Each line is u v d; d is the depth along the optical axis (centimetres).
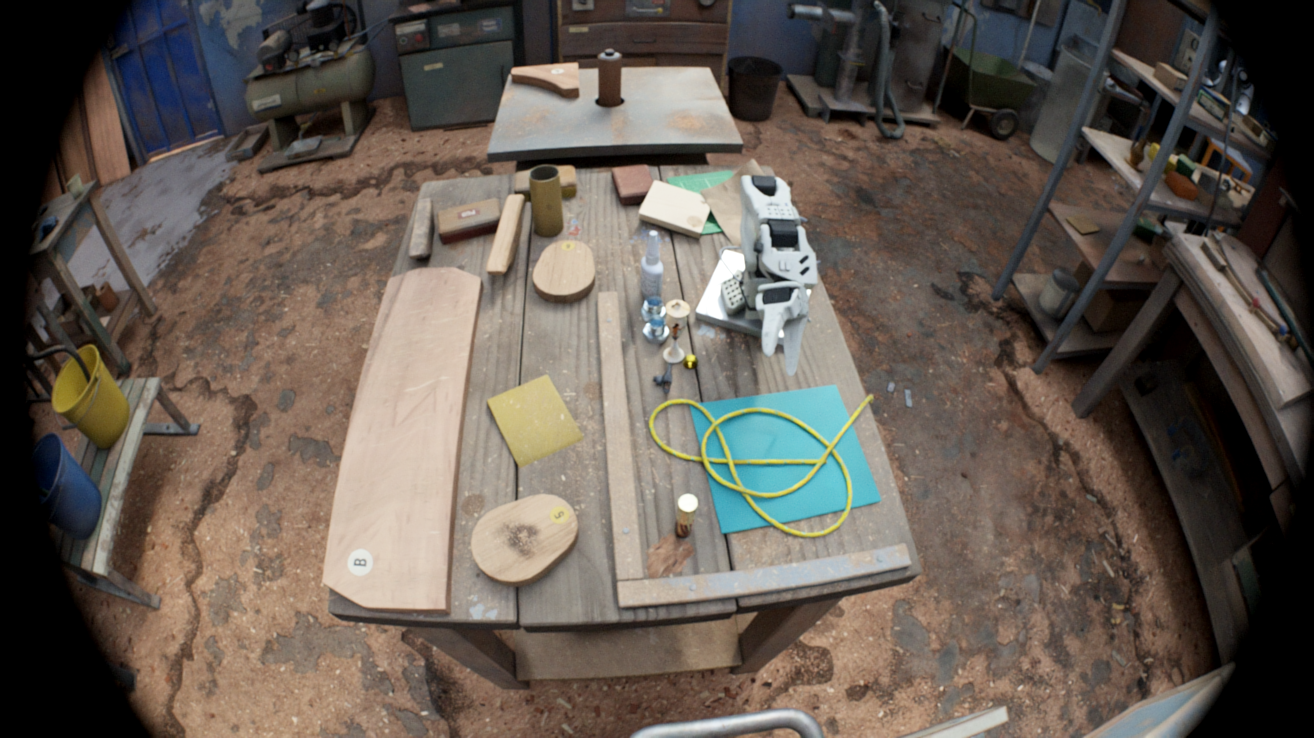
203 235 231.5
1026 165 310.3
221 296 203.4
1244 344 99.3
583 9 240.3
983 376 195.7
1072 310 172.0
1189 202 137.1
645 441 73.8
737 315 86.2
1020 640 131.7
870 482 70.8
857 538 66.0
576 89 124.0
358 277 212.8
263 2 240.0
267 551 137.3
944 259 237.6
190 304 199.6
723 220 101.3
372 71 265.5
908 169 285.3
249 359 182.8
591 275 89.8
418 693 119.1
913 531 156.4
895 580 63.2
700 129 117.4
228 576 129.2
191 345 184.8
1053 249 253.0
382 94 314.3
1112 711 110.8
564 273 89.9
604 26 249.9
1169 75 115.8
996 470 169.9
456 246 96.3
